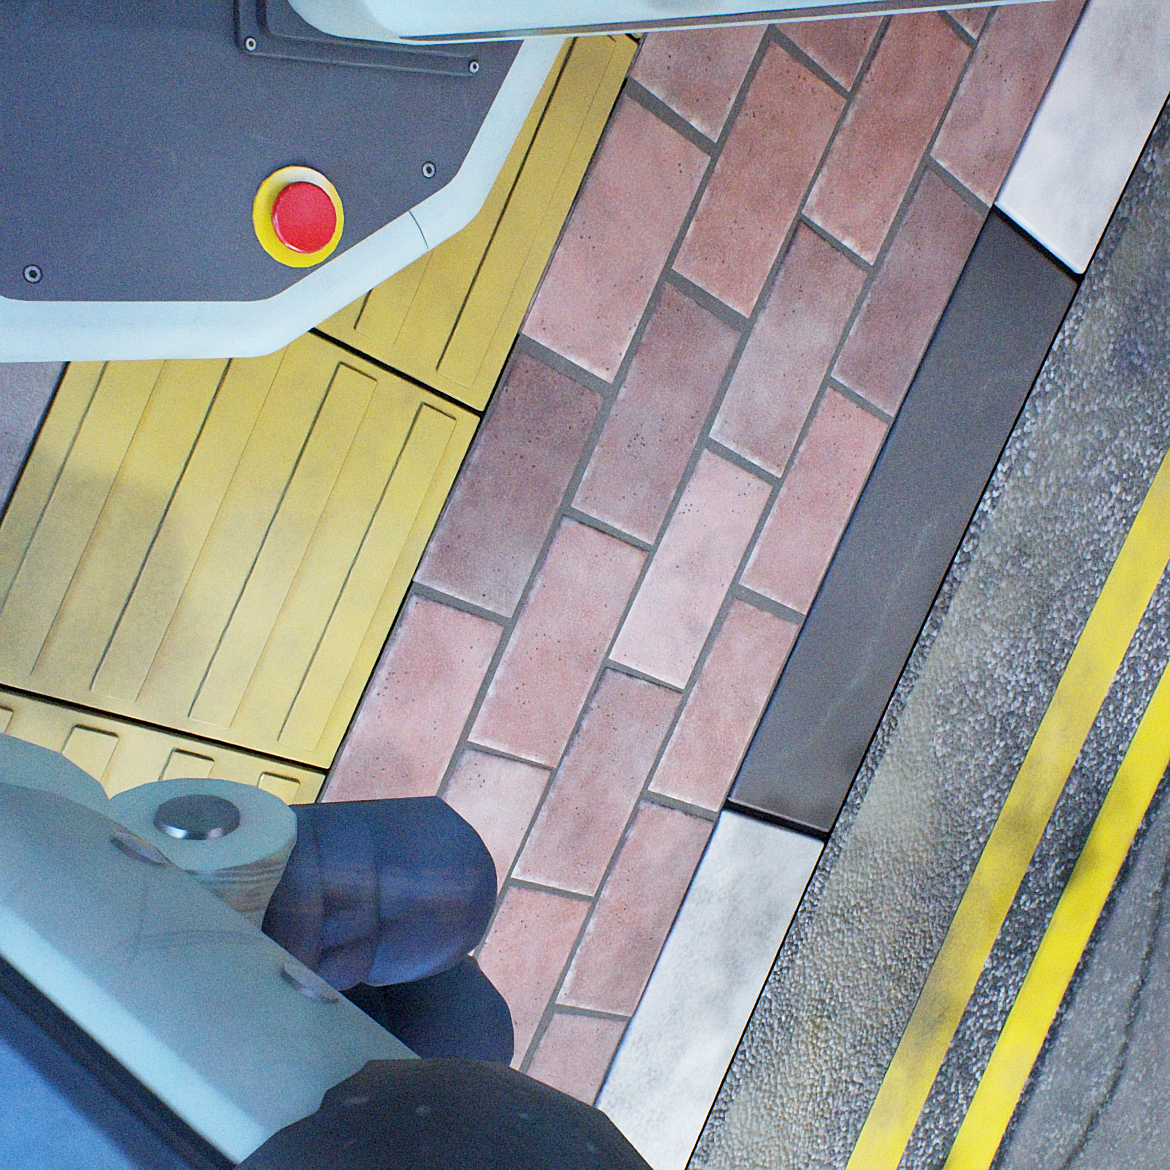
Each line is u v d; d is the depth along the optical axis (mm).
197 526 988
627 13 495
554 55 777
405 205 745
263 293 715
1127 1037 1894
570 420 1141
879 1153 1656
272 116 694
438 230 763
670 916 1361
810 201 1220
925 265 1316
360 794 1125
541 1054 1316
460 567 1119
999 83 1304
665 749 1303
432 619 1117
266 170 699
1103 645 1634
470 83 747
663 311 1164
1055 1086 1827
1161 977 1902
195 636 1013
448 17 576
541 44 765
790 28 1158
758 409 1250
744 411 1242
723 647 1307
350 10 628
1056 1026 1792
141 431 952
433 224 759
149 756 1019
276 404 1000
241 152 691
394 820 91
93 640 973
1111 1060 1887
